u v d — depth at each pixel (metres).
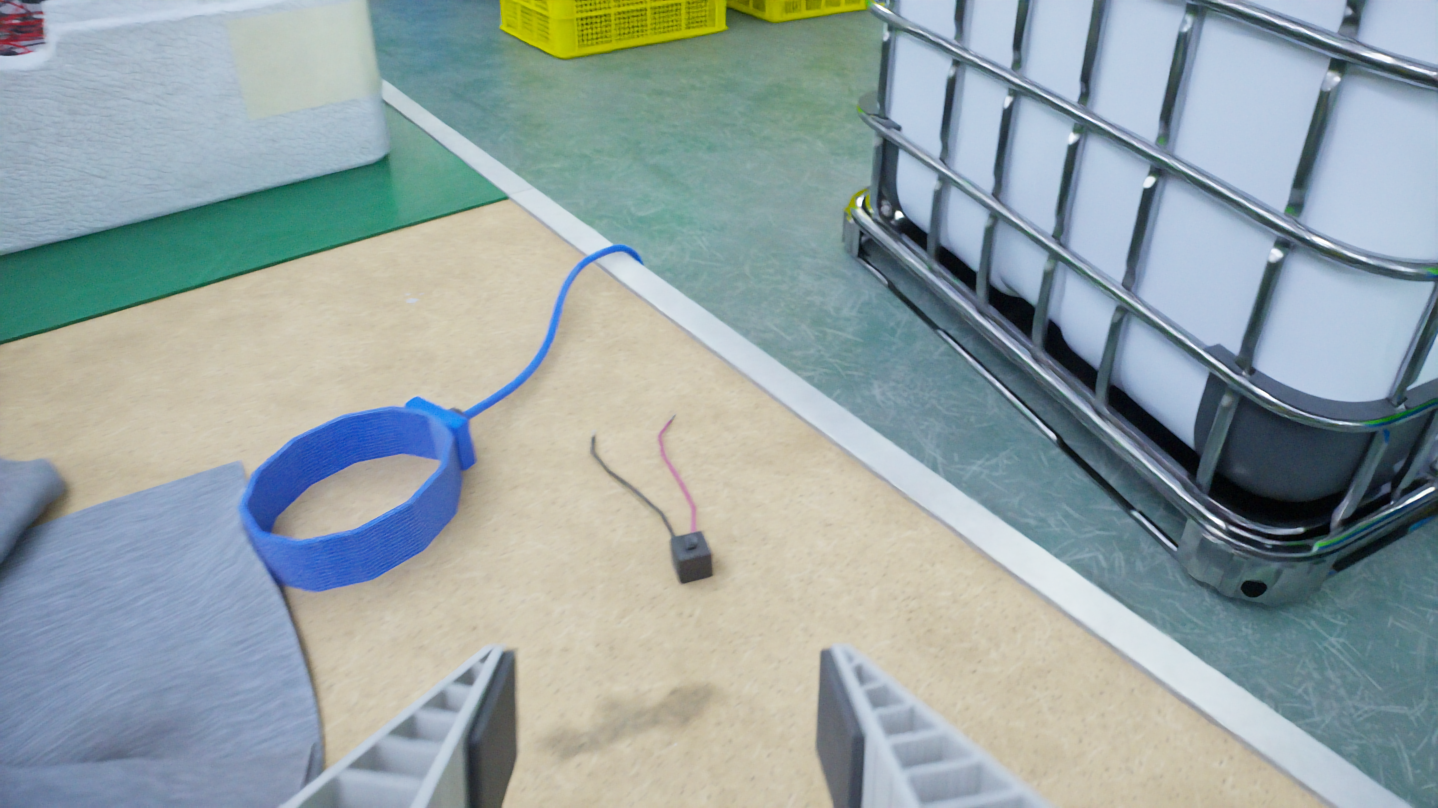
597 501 0.290
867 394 1.638
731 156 2.463
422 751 0.113
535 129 2.533
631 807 0.208
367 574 0.253
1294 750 0.230
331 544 0.243
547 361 0.349
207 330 0.347
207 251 0.393
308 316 0.361
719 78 2.998
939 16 1.603
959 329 1.839
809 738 0.228
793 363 1.697
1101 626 0.261
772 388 0.342
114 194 0.397
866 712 0.135
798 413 0.332
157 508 0.266
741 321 1.798
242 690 0.215
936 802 0.118
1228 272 1.184
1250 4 1.025
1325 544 1.235
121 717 0.200
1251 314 1.136
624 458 0.308
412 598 0.251
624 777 0.214
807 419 0.329
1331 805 0.219
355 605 0.247
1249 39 1.071
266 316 0.358
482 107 2.653
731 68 3.095
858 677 0.155
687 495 0.287
